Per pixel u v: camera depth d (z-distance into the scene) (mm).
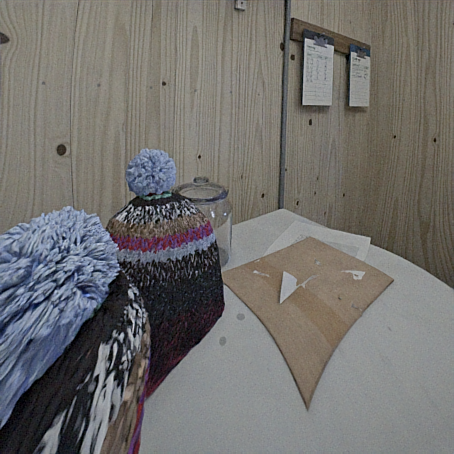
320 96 1143
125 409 146
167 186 356
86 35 603
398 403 331
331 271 486
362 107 1470
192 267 335
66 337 140
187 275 331
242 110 916
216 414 297
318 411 306
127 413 149
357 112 1434
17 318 125
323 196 1249
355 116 1421
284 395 308
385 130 1453
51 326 126
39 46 538
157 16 715
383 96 1467
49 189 557
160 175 343
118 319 154
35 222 147
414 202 1293
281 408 302
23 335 122
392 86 1425
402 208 1343
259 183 978
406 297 438
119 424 143
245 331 352
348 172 1393
